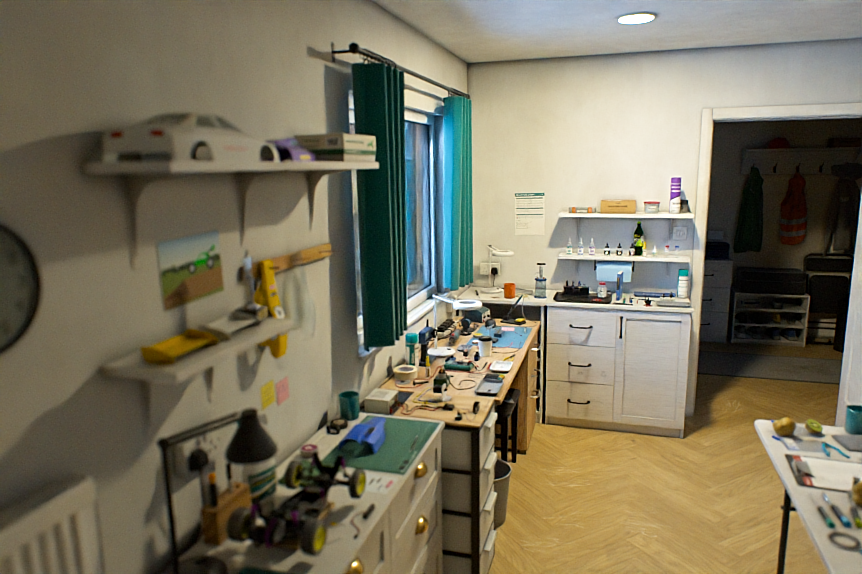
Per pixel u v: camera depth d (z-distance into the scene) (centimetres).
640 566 272.4
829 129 583.0
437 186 389.0
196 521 167.0
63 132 122.5
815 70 374.7
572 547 286.6
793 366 532.8
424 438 222.6
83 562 120.2
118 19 134.6
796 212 591.9
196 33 159.2
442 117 380.1
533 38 352.2
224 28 170.2
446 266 378.5
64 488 118.3
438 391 265.6
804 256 608.5
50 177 120.1
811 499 186.4
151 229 146.6
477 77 433.2
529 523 306.4
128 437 142.2
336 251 243.5
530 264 446.4
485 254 454.7
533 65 421.0
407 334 305.8
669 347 388.6
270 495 183.0
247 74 181.4
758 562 273.9
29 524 108.5
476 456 241.1
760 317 598.6
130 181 138.4
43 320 119.9
